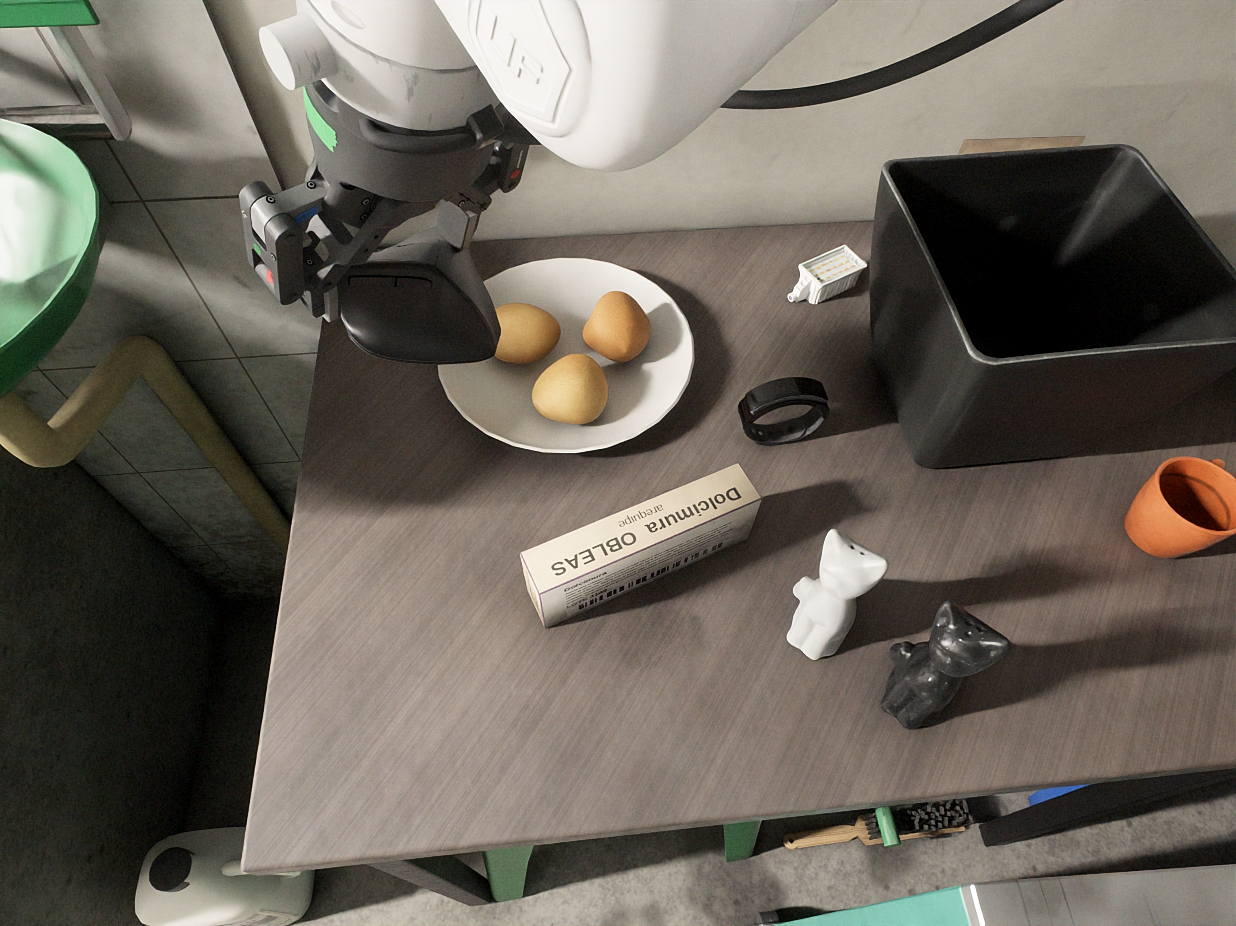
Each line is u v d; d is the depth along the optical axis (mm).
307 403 888
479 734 477
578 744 475
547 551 482
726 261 713
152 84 566
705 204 718
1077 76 646
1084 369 451
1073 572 546
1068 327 605
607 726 481
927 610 528
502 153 383
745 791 462
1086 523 568
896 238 522
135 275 710
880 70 233
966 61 624
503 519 560
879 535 559
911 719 474
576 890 1084
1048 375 452
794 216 740
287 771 464
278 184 646
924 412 529
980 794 476
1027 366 440
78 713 900
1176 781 746
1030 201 573
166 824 1068
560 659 504
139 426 891
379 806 454
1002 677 503
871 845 1123
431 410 613
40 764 832
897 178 545
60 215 510
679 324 645
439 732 478
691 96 170
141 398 851
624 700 491
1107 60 636
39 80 555
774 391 552
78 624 912
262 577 1239
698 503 504
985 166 545
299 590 527
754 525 562
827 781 466
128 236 673
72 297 439
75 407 629
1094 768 473
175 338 781
